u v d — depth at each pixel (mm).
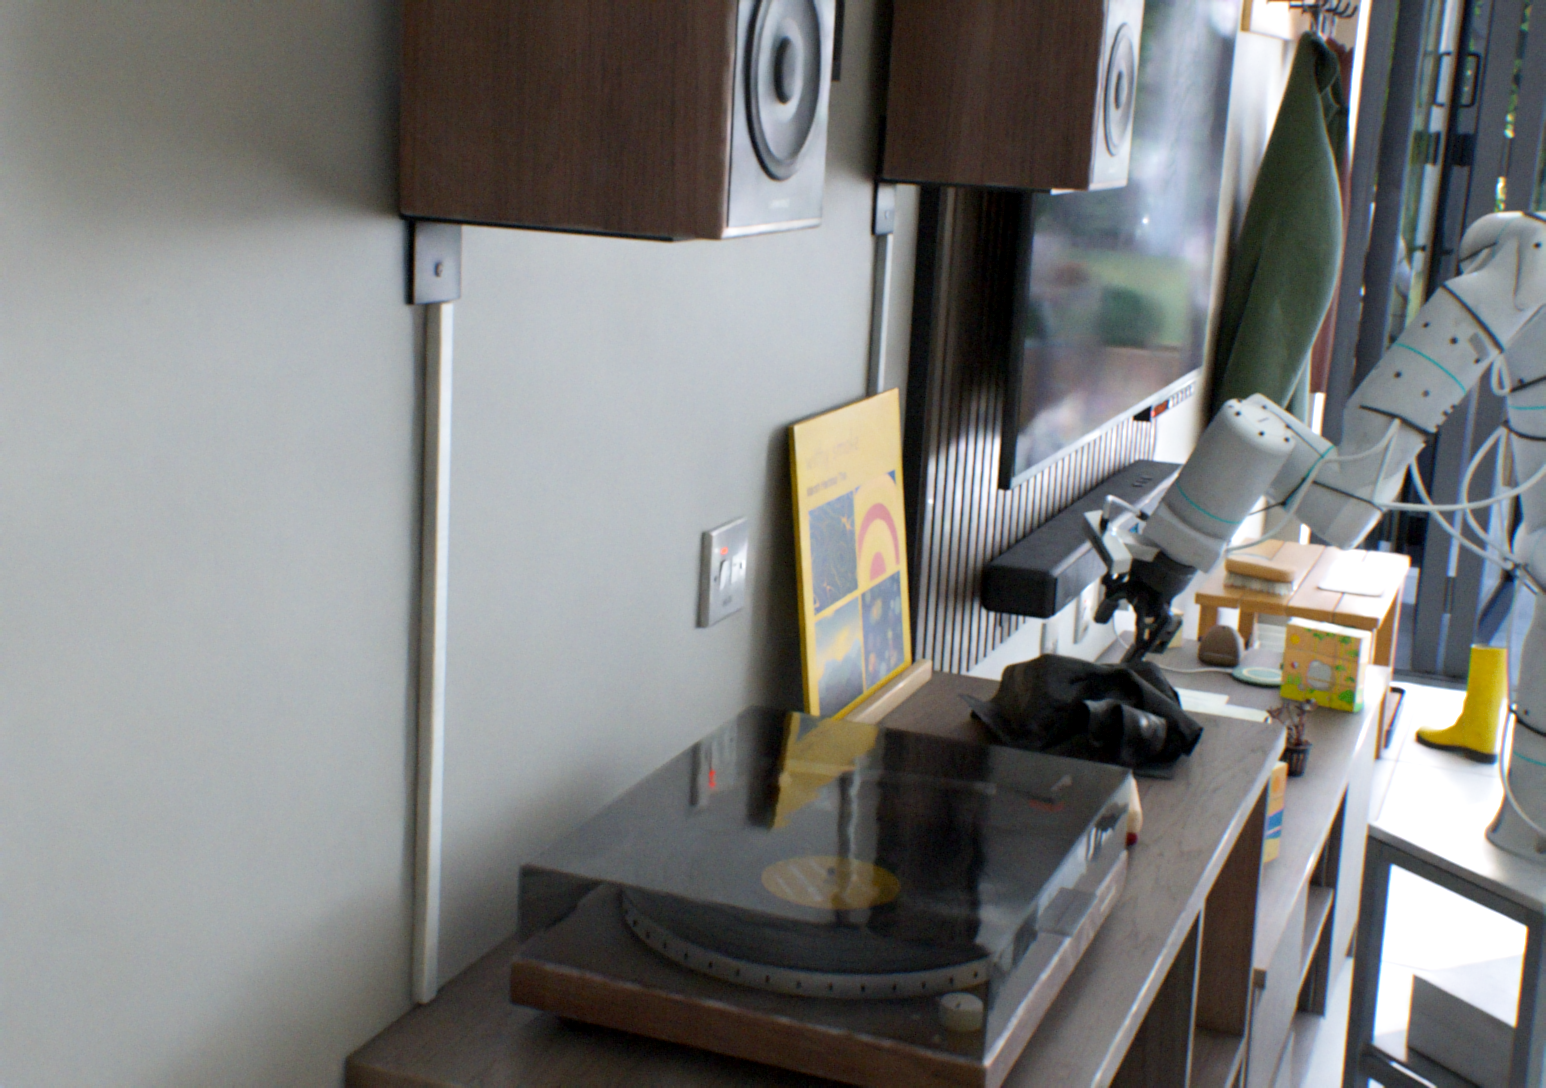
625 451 1667
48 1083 1101
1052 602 2589
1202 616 4318
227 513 1180
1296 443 2601
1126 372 2943
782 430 1996
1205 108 3248
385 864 1393
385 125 1284
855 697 2136
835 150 2039
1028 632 3058
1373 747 3573
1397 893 3999
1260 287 4176
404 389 1341
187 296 1124
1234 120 4159
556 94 1208
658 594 1765
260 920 1263
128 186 1069
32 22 994
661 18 1176
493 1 1213
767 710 2053
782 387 1982
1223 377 4272
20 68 990
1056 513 2997
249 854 1243
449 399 1372
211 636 1180
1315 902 3134
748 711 2003
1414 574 6743
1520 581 2734
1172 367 3269
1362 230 5325
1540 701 2686
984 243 2467
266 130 1172
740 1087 1359
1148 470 3325
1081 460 3118
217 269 1145
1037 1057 1424
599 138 1203
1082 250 2596
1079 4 1999
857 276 2146
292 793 1278
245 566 1202
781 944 1393
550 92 1209
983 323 2520
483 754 1504
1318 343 4548
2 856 1044
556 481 1559
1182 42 3013
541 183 1221
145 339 1095
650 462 1716
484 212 1238
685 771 1871
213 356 1151
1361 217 5320
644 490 1711
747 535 1943
